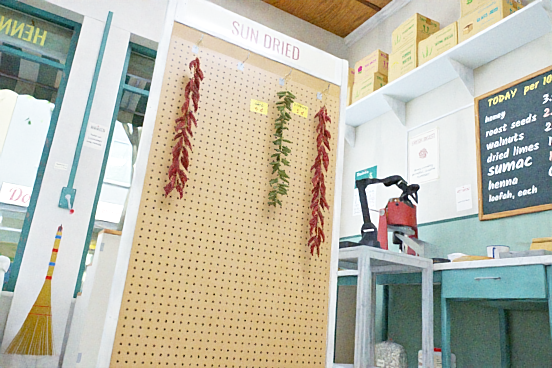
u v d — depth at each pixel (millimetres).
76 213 3130
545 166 2576
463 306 2853
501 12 2769
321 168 1804
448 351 2279
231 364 1506
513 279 2031
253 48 1824
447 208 3138
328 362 1677
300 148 1840
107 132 3355
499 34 2822
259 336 1576
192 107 1639
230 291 1559
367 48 4444
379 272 2748
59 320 2941
